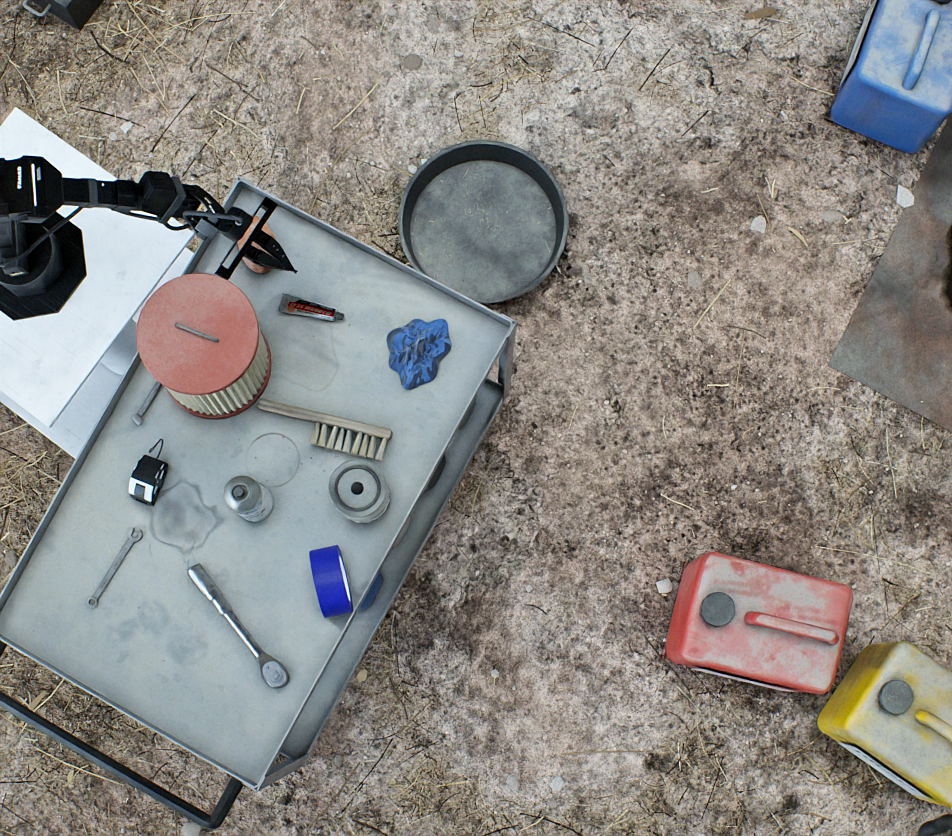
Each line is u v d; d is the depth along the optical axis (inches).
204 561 110.06
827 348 145.09
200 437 111.44
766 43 149.83
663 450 143.59
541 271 145.92
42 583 109.79
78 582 109.81
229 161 147.92
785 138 148.29
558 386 144.52
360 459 111.20
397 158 147.94
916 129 140.97
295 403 111.82
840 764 139.07
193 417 111.67
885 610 141.26
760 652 127.87
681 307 145.69
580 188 147.48
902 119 140.13
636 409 144.19
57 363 111.33
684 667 140.50
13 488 143.03
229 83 149.17
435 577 141.79
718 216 147.06
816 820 138.28
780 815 138.37
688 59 149.54
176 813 138.30
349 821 138.34
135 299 112.06
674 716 139.81
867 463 143.39
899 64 135.91
